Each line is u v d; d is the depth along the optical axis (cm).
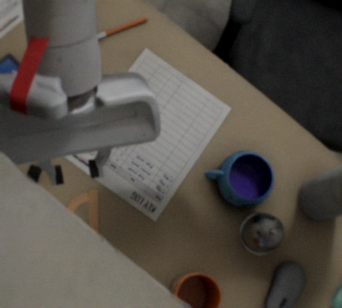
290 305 87.3
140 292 31.7
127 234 88.1
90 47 44.2
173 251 88.8
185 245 89.4
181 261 88.7
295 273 88.1
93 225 87.3
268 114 97.7
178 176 91.8
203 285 87.7
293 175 95.8
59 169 54.9
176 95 95.2
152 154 91.9
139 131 53.0
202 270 89.0
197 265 89.0
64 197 87.7
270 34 134.7
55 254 31.4
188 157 92.9
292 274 87.8
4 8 93.2
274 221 86.5
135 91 49.3
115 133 52.1
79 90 45.4
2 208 31.4
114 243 87.4
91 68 45.2
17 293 30.4
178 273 88.1
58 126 49.5
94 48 44.9
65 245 31.6
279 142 96.8
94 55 45.1
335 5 139.5
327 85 135.0
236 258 90.5
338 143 132.7
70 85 44.7
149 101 50.2
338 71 136.7
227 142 95.0
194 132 94.2
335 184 79.6
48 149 50.5
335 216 87.7
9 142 48.4
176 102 94.9
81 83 45.1
